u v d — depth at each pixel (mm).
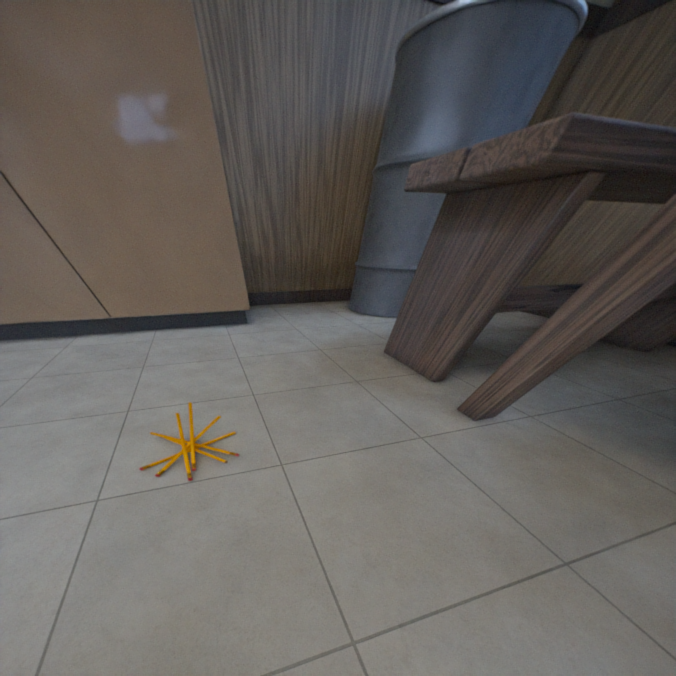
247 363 668
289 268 1113
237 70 650
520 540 281
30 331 801
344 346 773
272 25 608
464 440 419
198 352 729
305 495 329
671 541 281
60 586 243
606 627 219
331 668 197
